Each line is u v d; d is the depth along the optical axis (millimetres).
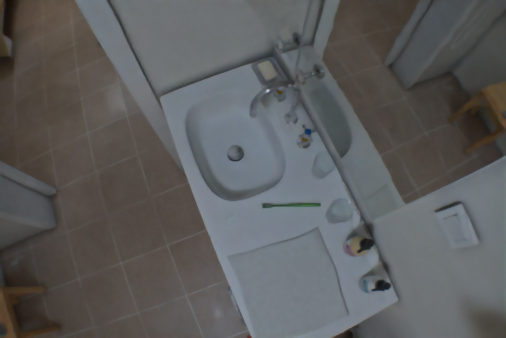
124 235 1788
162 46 888
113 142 1983
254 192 1085
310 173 1000
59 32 2345
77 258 1740
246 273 899
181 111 1077
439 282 625
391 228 787
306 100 1041
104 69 2181
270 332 842
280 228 946
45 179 1906
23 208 1493
